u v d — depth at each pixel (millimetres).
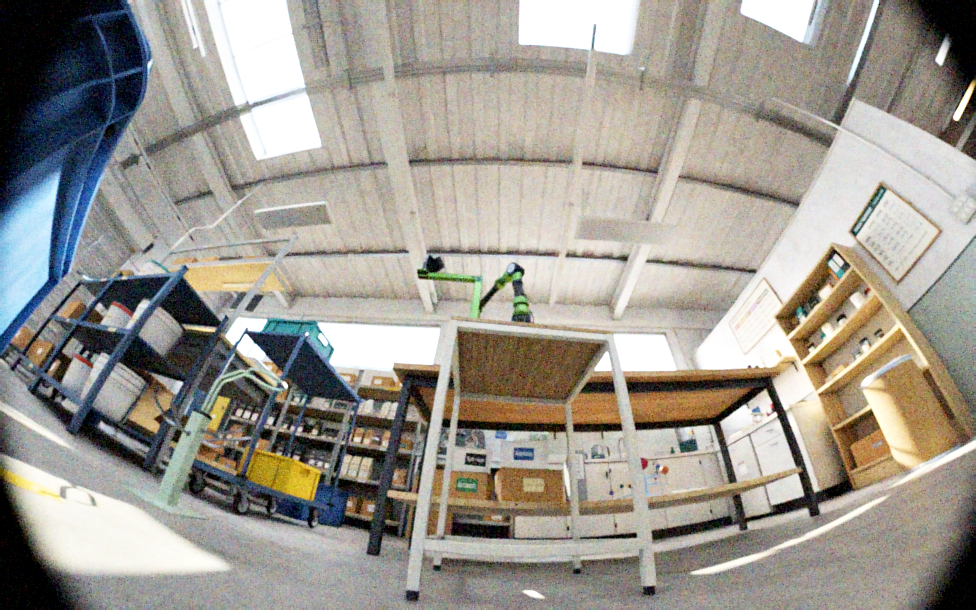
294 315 5010
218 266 1819
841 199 1648
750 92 2257
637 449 674
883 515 334
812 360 1908
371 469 2960
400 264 4670
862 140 1272
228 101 2463
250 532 626
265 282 1953
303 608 253
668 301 5041
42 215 77
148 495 413
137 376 846
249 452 953
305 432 3340
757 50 1899
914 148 831
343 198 3724
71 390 621
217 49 1925
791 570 314
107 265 2388
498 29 2210
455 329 877
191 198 3400
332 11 1920
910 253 1033
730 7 1636
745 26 1742
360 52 2326
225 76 2209
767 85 2152
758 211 3438
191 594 153
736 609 246
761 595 261
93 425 1073
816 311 1836
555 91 2654
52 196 77
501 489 1169
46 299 1398
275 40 2181
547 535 2380
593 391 1440
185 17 1139
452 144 3163
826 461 1498
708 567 585
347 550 895
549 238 4186
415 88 2681
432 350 4625
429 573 745
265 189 3537
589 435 3616
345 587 413
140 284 1109
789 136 2493
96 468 334
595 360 1006
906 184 977
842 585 165
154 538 226
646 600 409
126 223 2505
